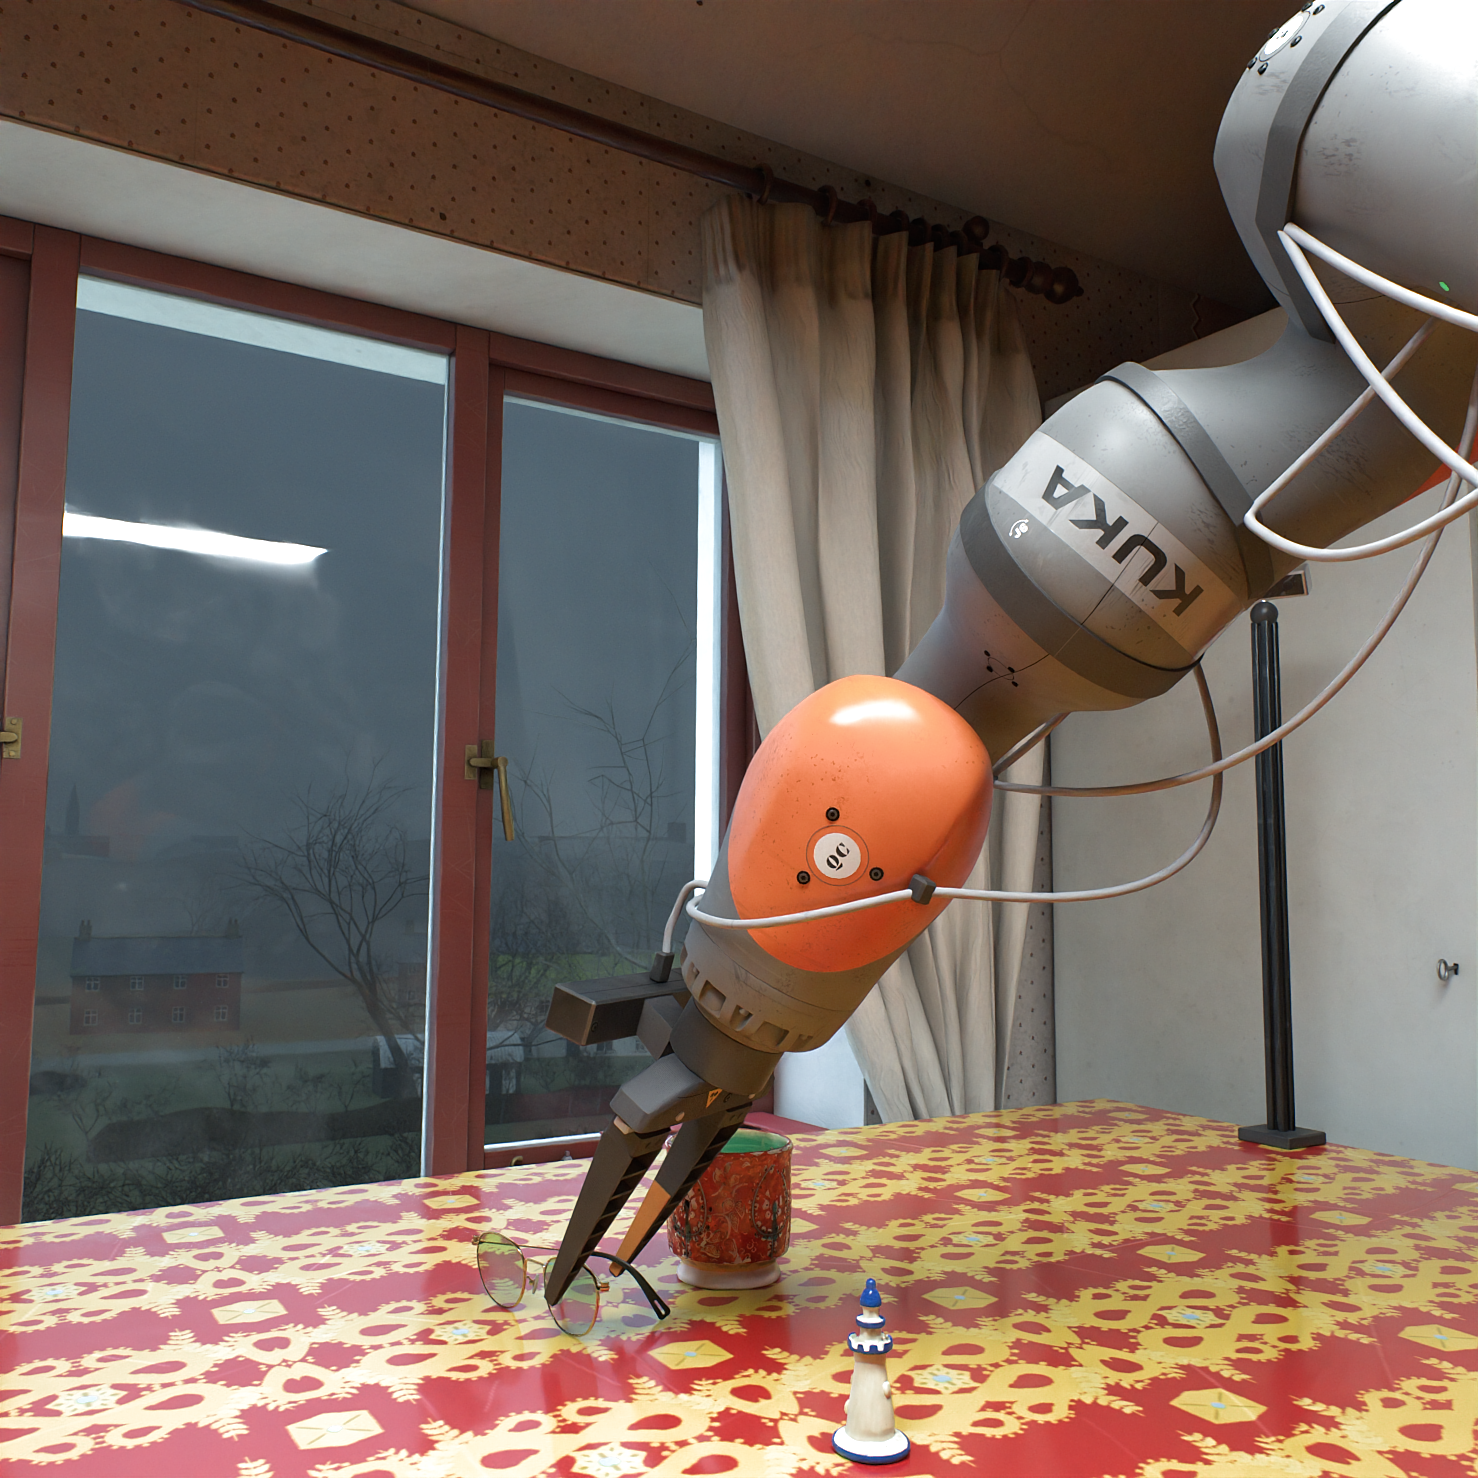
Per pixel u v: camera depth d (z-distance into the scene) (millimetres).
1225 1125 1411
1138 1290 848
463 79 1412
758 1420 643
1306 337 637
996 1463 598
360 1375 696
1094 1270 890
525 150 1561
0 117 1264
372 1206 1045
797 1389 682
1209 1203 1075
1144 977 1744
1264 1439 625
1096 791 703
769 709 1560
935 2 1693
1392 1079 1449
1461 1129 1383
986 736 749
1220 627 630
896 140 1820
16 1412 645
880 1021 1569
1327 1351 742
